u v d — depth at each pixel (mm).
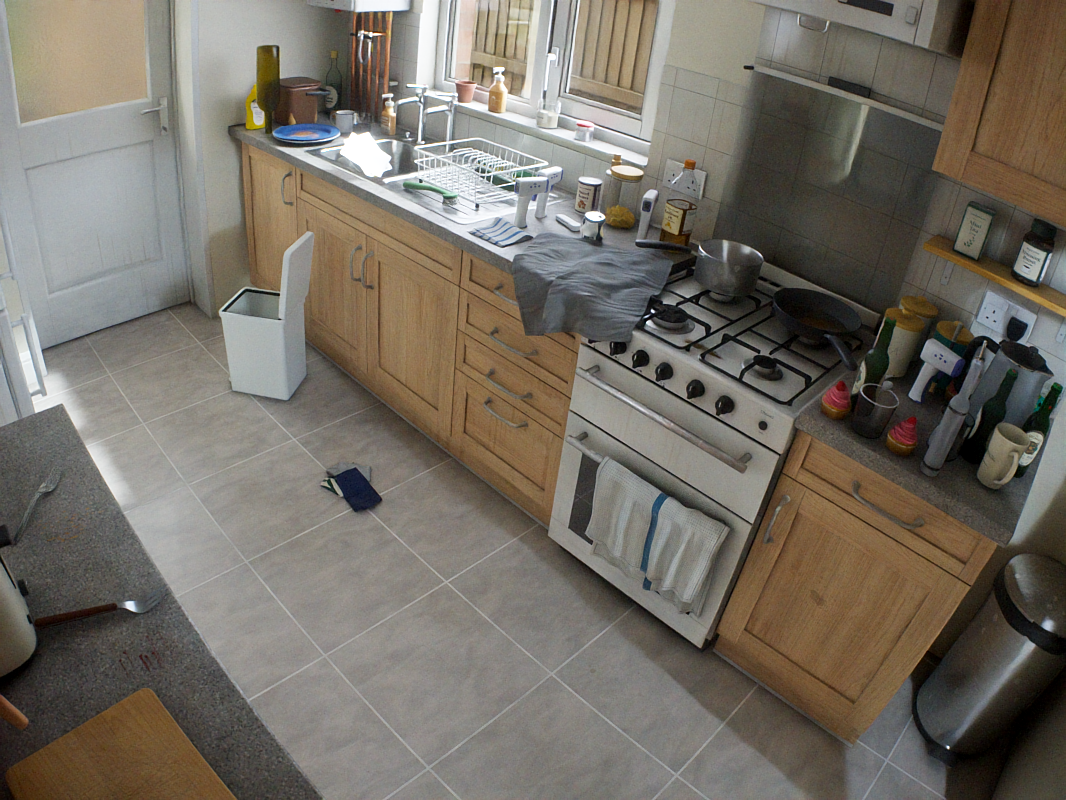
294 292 2617
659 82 2213
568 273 1854
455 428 2456
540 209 2212
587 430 1947
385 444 2664
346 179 2367
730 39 1891
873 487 1444
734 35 1877
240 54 2753
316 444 2614
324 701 1749
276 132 2714
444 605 2075
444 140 2866
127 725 707
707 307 1912
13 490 996
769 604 1752
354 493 2403
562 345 1958
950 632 1996
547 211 2289
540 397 2105
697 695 1896
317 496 2388
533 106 2601
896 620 1495
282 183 2679
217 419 2659
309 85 2827
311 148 2654
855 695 1639
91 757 662
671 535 1761
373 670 1854
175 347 3039
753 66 1832
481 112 2648
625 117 2354
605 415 1879
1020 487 1322
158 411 2649
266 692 1740
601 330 1765
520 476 2289
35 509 974
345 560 2169
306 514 2310
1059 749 1359
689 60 2007
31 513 965
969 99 1247
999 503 1270
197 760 693
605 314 1778
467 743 1706
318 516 2310
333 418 2756
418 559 2214
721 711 1856
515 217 2127
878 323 1822
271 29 2796
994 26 1151
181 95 2778
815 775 1692
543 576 2217
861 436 1414
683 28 1978
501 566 2232
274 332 2636
